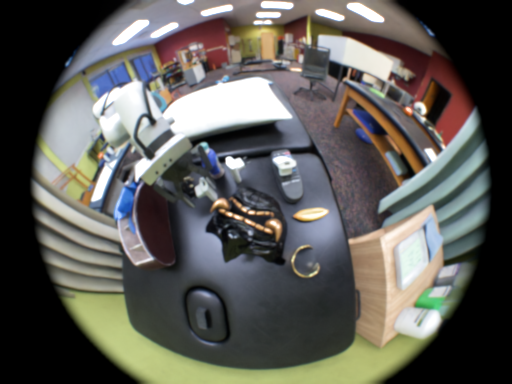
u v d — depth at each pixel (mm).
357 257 289
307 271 234
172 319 165
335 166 1280
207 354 116
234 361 110
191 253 263
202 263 252
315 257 247
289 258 252
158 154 142
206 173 266
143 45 1686
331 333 140
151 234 207
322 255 248
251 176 360
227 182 355
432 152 402
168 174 216
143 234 182
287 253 258
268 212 223
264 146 417
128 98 101
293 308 193
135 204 190
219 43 3717
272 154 363
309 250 257
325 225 281
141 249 193
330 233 270
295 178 321
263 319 184
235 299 211
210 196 297
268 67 4064
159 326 141
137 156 1697
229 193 338
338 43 1055
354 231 933
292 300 204
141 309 157
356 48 931
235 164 299
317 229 278
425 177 282
